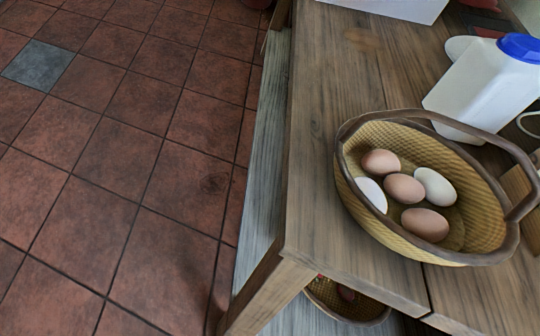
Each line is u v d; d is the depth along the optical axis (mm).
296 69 826
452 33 924
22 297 1123
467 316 479
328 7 1012
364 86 785
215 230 1273
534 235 540
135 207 1336
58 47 2029
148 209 1335
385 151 606
